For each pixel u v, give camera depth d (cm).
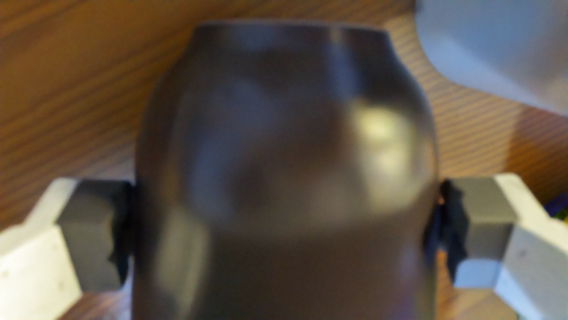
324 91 8.2
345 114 8.2
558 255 8.2
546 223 8.7
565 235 8.4
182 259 8.6
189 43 10.0
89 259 9.2
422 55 15.3
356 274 8.4
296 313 8.2
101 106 13.1
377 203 8.4
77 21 12.2
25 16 11.9
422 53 15.3
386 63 9.3
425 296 9.7
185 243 8.5
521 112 17.1
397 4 14.5
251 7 13.4
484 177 10.0
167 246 8.8
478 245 9.2
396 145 8.6
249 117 8.1
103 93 13.0
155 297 9.2
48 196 9.4
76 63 12.5
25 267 8.3
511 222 8.9
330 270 8.2
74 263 9.2
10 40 12.0
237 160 8.0
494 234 9.0
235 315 8.3
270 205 8.0
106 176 13.7
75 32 12.3
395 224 8.7
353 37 9.0
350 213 8.2
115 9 12.4
